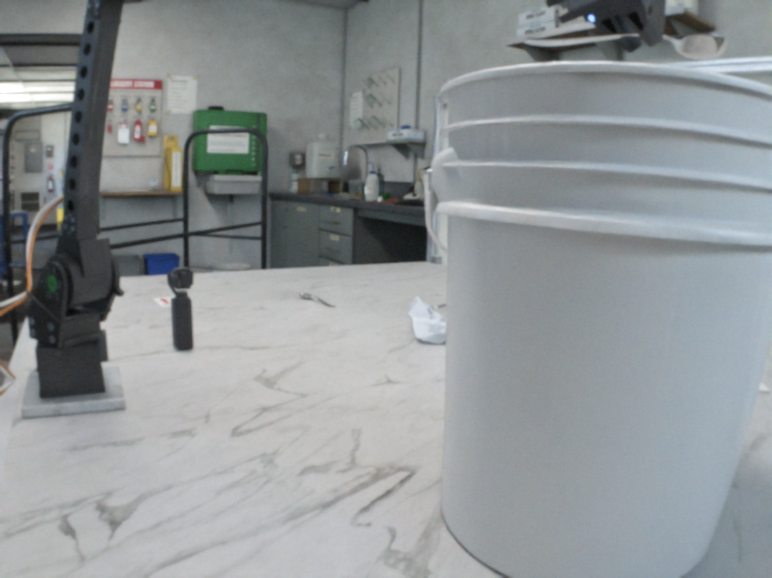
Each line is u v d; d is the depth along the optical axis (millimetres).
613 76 298
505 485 387
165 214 3964
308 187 4046
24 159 10362
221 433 632
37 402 626
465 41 3104
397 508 498
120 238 3827
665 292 313
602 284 324
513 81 338
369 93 4089
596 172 314
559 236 333
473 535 420
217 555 411
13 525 401
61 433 586
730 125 289
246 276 1644
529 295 353
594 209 318
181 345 921
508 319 368
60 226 10169
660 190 302
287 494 512
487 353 388
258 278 1620
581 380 340
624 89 297
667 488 341
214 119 3803
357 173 4355
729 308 316
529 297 353
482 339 391
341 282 1605
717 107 286
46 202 10771
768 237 300
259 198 4305
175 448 585
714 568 383
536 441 364
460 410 427
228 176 3774
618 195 311
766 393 772
